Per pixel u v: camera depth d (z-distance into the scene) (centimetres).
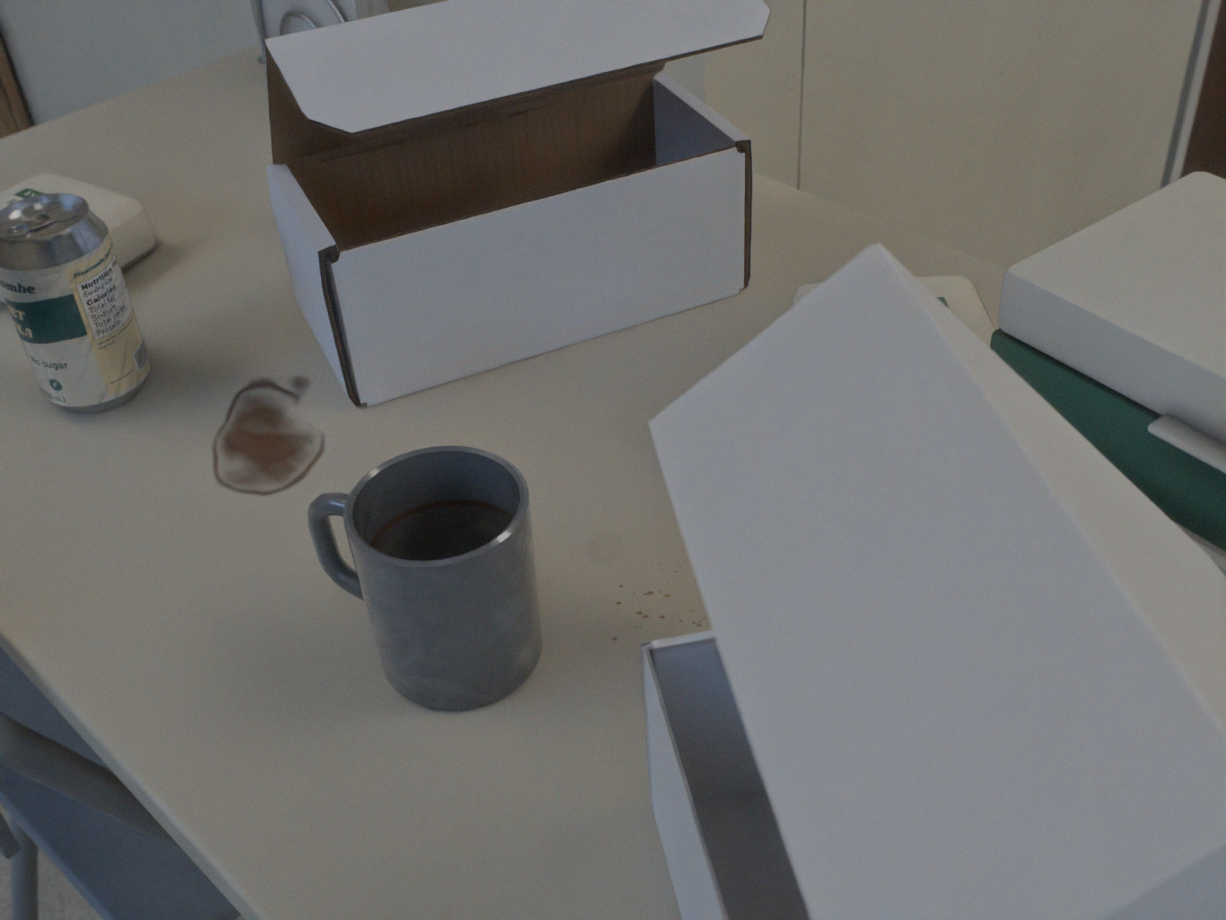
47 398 81.8
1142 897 25.9
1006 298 62.5
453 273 78.8
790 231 95.4
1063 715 28.9
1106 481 43.3
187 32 162.1
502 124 87.8
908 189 132.6
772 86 110.2
